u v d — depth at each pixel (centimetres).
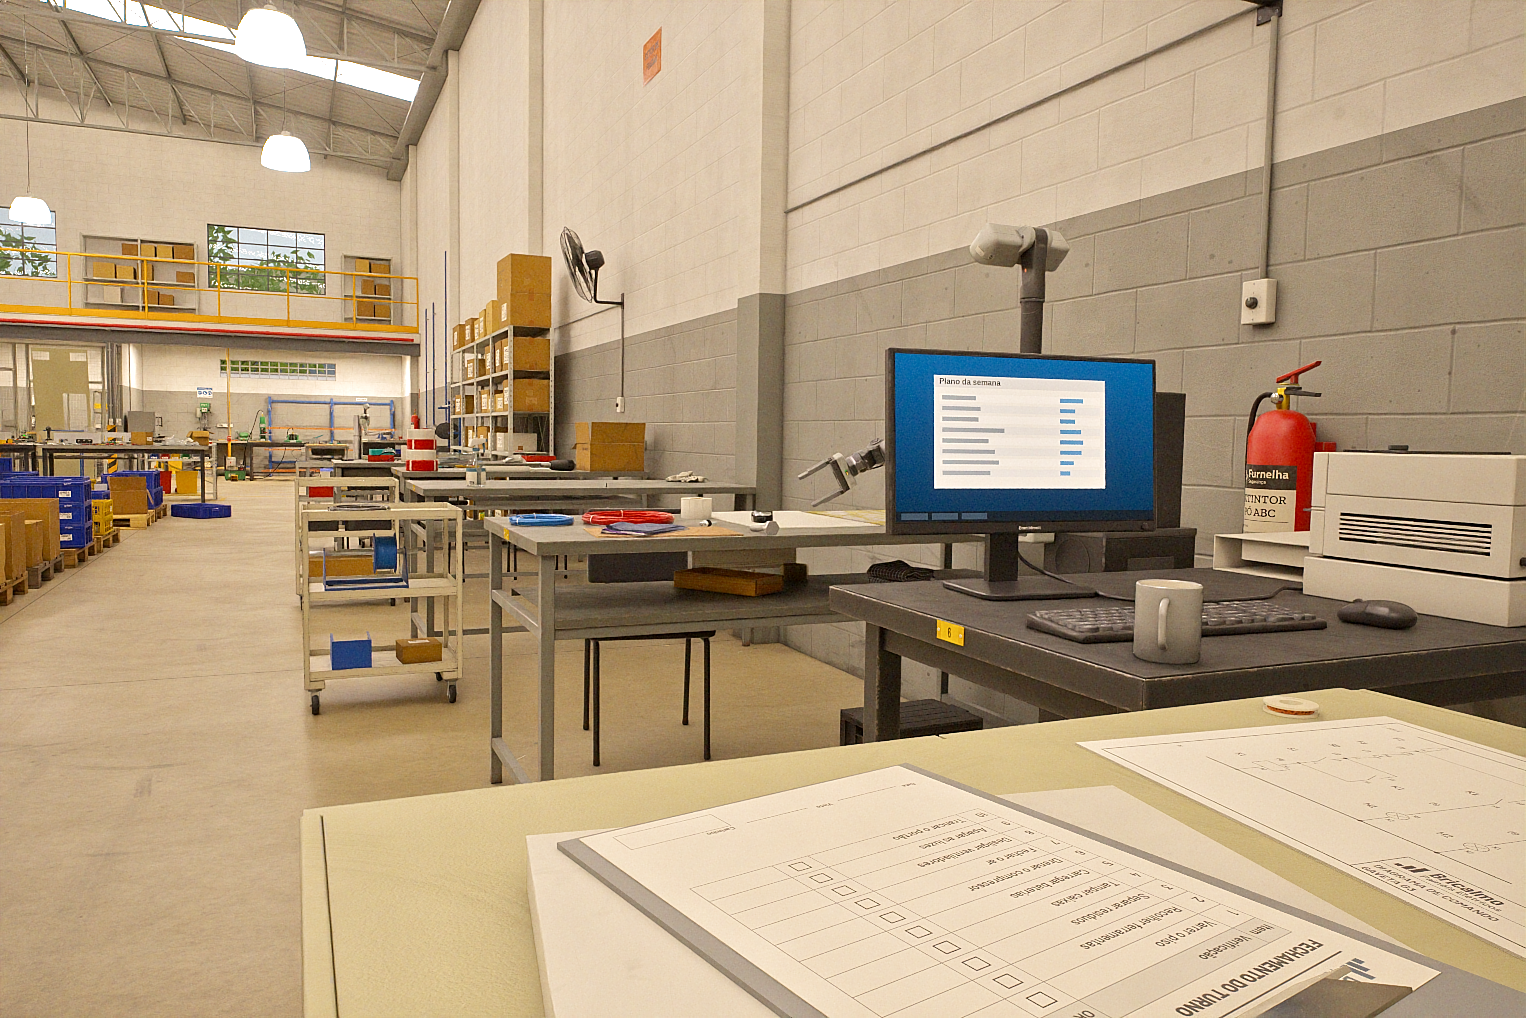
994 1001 37.3
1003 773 71.5
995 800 58.2
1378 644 146.8
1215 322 302.4
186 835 292.2
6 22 1851.9
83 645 539.9
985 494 185.0
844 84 502.0
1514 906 51.8
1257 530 269.3
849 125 498.0
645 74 779.6
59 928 237.2
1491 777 71.9
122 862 273.5
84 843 285.5
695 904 44.6
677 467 726.1
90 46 1911.3
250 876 266.3
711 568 336.6
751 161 566.2
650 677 490.2
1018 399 187.1
